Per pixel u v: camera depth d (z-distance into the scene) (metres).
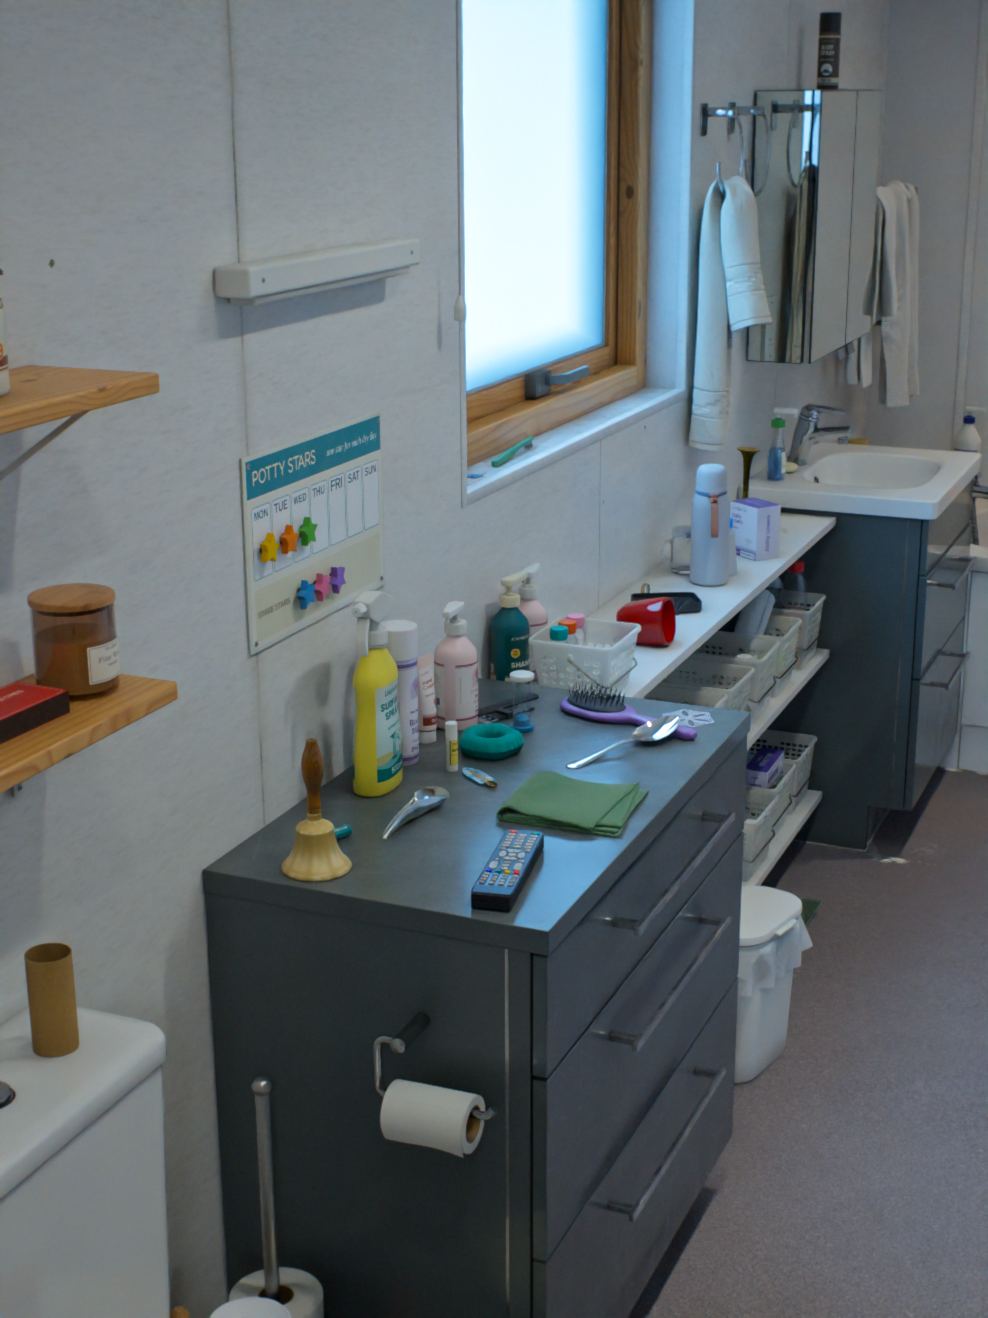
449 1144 2.048
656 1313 2.666
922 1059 3.362
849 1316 2.656
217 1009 2.239
